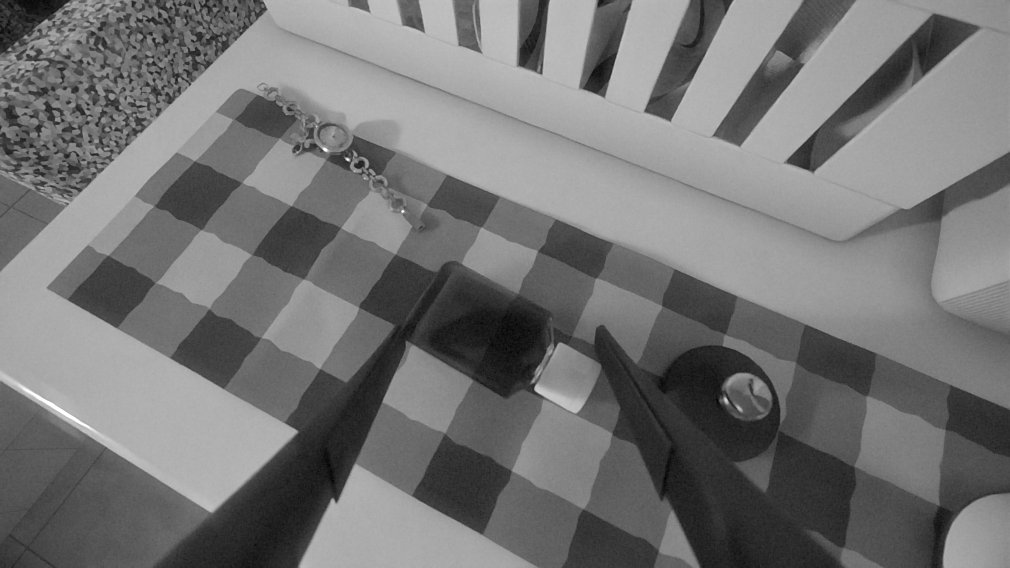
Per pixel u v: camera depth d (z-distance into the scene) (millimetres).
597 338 177
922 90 136
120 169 225
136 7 264
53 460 922
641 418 122
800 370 185
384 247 207
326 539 162
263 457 173
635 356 188
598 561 159
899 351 190
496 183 223
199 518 914
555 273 201
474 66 216
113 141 284
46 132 250
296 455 96
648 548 161
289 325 191
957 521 157
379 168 224
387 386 152
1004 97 128
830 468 171
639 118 197
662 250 208
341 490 108
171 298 197
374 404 136
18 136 240
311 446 99
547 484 168
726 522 80
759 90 230
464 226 212
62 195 280
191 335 191
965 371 187
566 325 193
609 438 175
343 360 187
